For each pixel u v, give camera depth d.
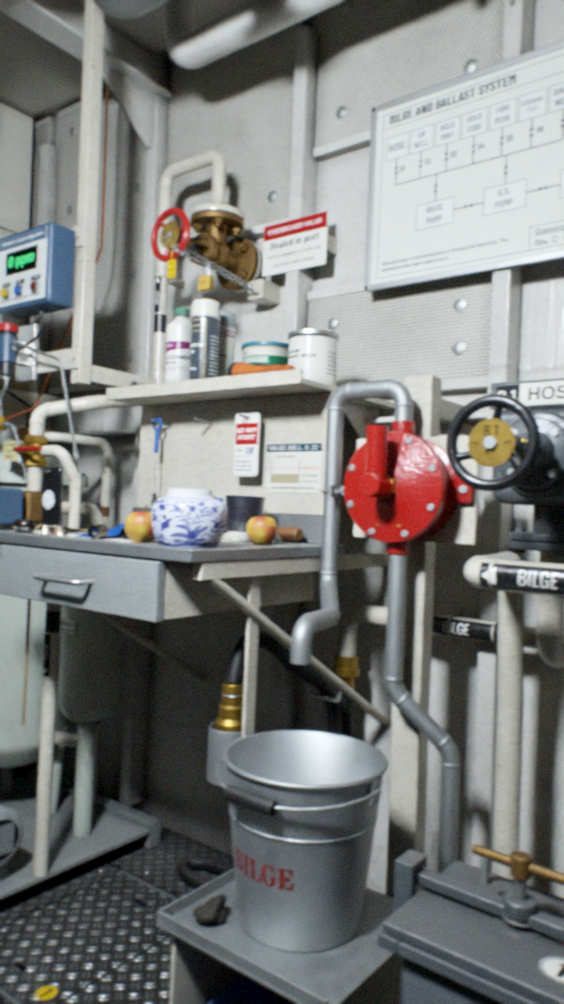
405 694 1.366
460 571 1.642
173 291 2.234
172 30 1.852
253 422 1.616
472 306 1.614
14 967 1.513
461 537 1.357
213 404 1.740
